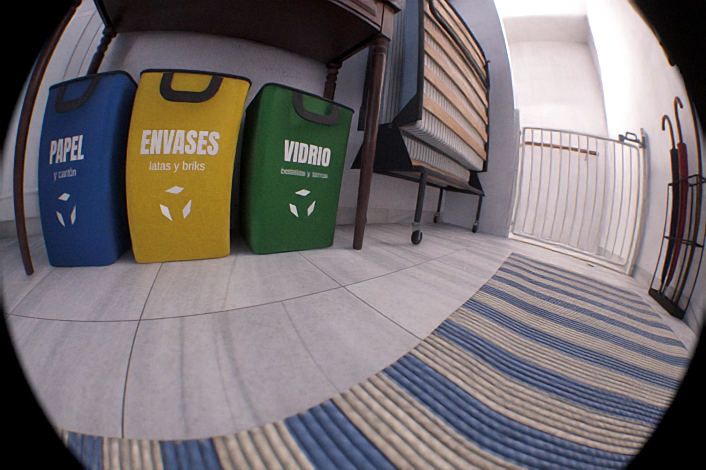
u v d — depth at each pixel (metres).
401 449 0.074
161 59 0.263
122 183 0.222
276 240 0.413
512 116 0.931
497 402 0.100
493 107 1.021
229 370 0.125
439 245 0.674
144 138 0.193
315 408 0.103
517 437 0.061
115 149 0.171
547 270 0.454
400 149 0.575
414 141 0.692
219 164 0.301
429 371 0.144
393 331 0.218
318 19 0.342
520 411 0.083
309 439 0.078
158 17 0.145
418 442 0.078
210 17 0.243
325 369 0.153
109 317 0.101
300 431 0.082
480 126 0.890
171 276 0.235
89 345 0.053
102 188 0.156
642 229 0.316
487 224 1.168
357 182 0.859
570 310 0.220
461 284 0.362
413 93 0.549
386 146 0.617
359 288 0.319
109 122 0.132
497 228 1.114
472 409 0.099
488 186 1.144
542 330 0.186
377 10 0.347
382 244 0.606
